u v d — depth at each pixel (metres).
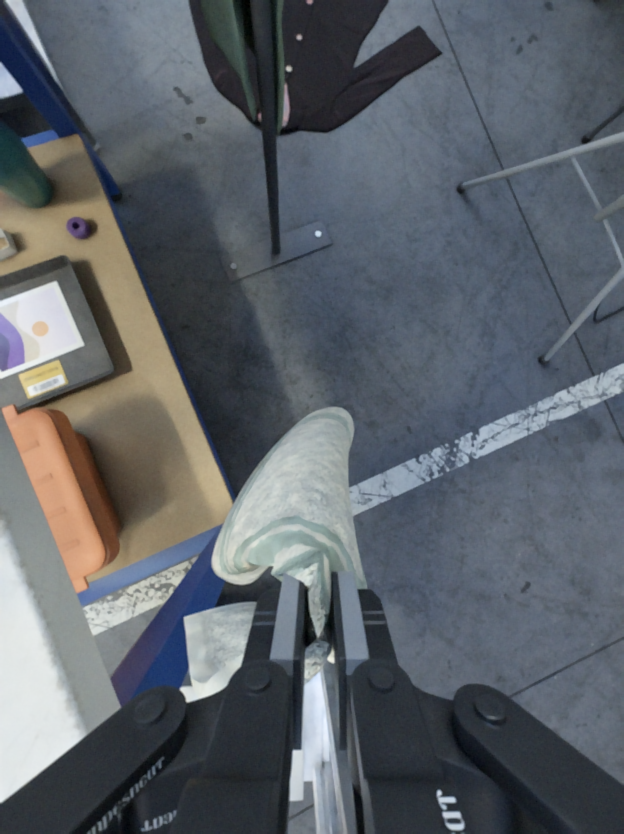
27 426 0.623
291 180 1.071
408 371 1.068
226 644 0.135
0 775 0.166
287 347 1.043
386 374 1.062
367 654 0.080
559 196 1.137
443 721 0.069
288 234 1.055
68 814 0.052
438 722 0.069
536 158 1.138
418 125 1.113
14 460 0.194
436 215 1.101
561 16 1.169
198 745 0.065
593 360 1.117
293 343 1.045
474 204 1.113
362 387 1.054
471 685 0.071
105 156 1.031
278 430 1.029
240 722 0.064
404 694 0.069
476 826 0.062
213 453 0.815
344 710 0.081
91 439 0.777
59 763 0.058
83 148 0.809
